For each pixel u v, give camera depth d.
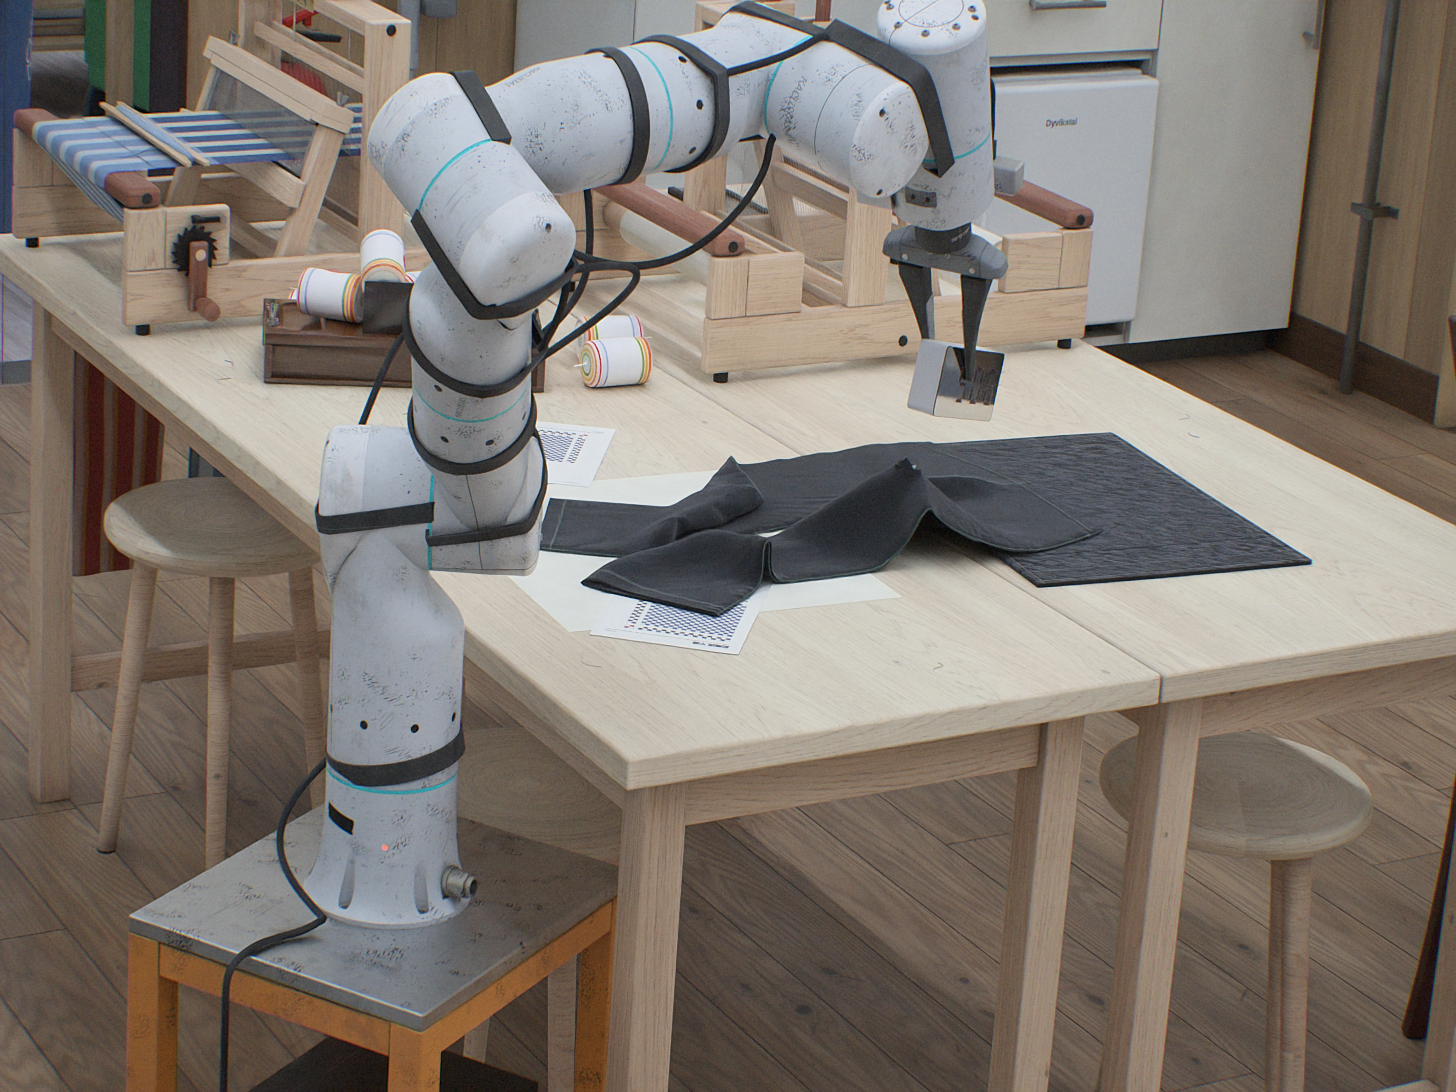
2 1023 4.183
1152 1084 3.649
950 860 4.819
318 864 3.298
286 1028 4.224
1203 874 4.838
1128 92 6.821
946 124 3.112
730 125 3.046
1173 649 3.491
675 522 3.645
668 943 3.278
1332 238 7.140
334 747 3.249
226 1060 3.187
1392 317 7.002
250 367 4.142
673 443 3.990
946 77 3.082
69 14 8.685
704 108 3.017
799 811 4.937
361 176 4.326
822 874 4.746
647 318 4.460
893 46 3.079
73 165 4.321
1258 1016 4.444
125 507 4.531
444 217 2.849
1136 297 6.979
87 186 4.378
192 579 5.615
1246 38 6.975
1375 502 3.977
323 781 4.647
